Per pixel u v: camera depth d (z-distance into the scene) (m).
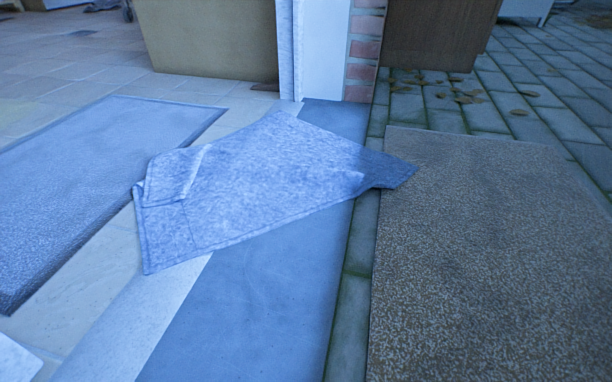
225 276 0.453
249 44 1.028
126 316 0.399
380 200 0.587
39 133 0.795
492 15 1.052
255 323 0.396
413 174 0.647
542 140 0.771
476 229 0.520
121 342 0.373
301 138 0.773
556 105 0.942
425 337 0.376
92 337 0.379
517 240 0.500
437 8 1.077
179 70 1.163
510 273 0.450
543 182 0.624
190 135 0.784
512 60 1.318
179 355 0.365
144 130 0.806
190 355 0.365
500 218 0.541
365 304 0.420
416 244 0.494
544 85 1.093
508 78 1.151
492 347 0.366
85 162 0.686
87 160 0.693
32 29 1.851
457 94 1.020
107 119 0.859
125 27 1.892
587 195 0.590
